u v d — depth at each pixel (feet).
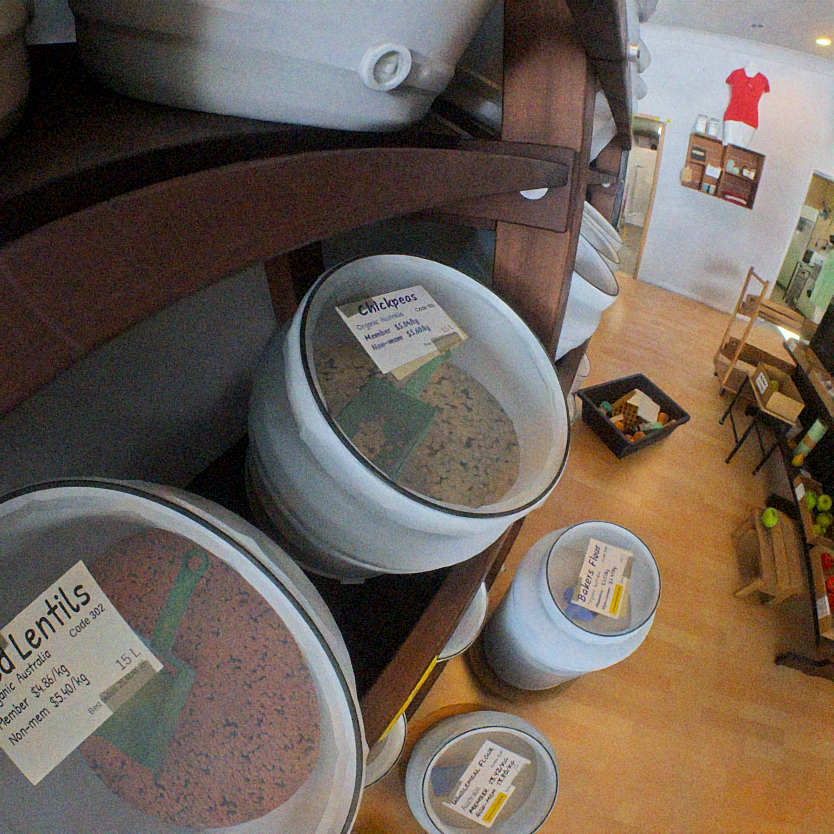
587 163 1.023
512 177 0.502
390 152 0.257
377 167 0.252
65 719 0.234
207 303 1.881
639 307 10.064
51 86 0.265
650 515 4.386
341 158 0.217
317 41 0.330
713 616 3.088
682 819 1.465
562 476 5.040
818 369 3.592
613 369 7.191
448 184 0.352
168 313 1.670
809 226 12.581
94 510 0.429
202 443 2.207
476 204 1.089
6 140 0.192
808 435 3.620
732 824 1.250
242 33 0.280
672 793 1.699
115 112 0.306
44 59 0.277
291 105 0.430
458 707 2.567
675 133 7.932
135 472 1.768
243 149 0.440
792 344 4.314
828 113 4.082
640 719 2.405
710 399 6.399
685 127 7.566
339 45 0.349
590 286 1.558
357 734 0.405
